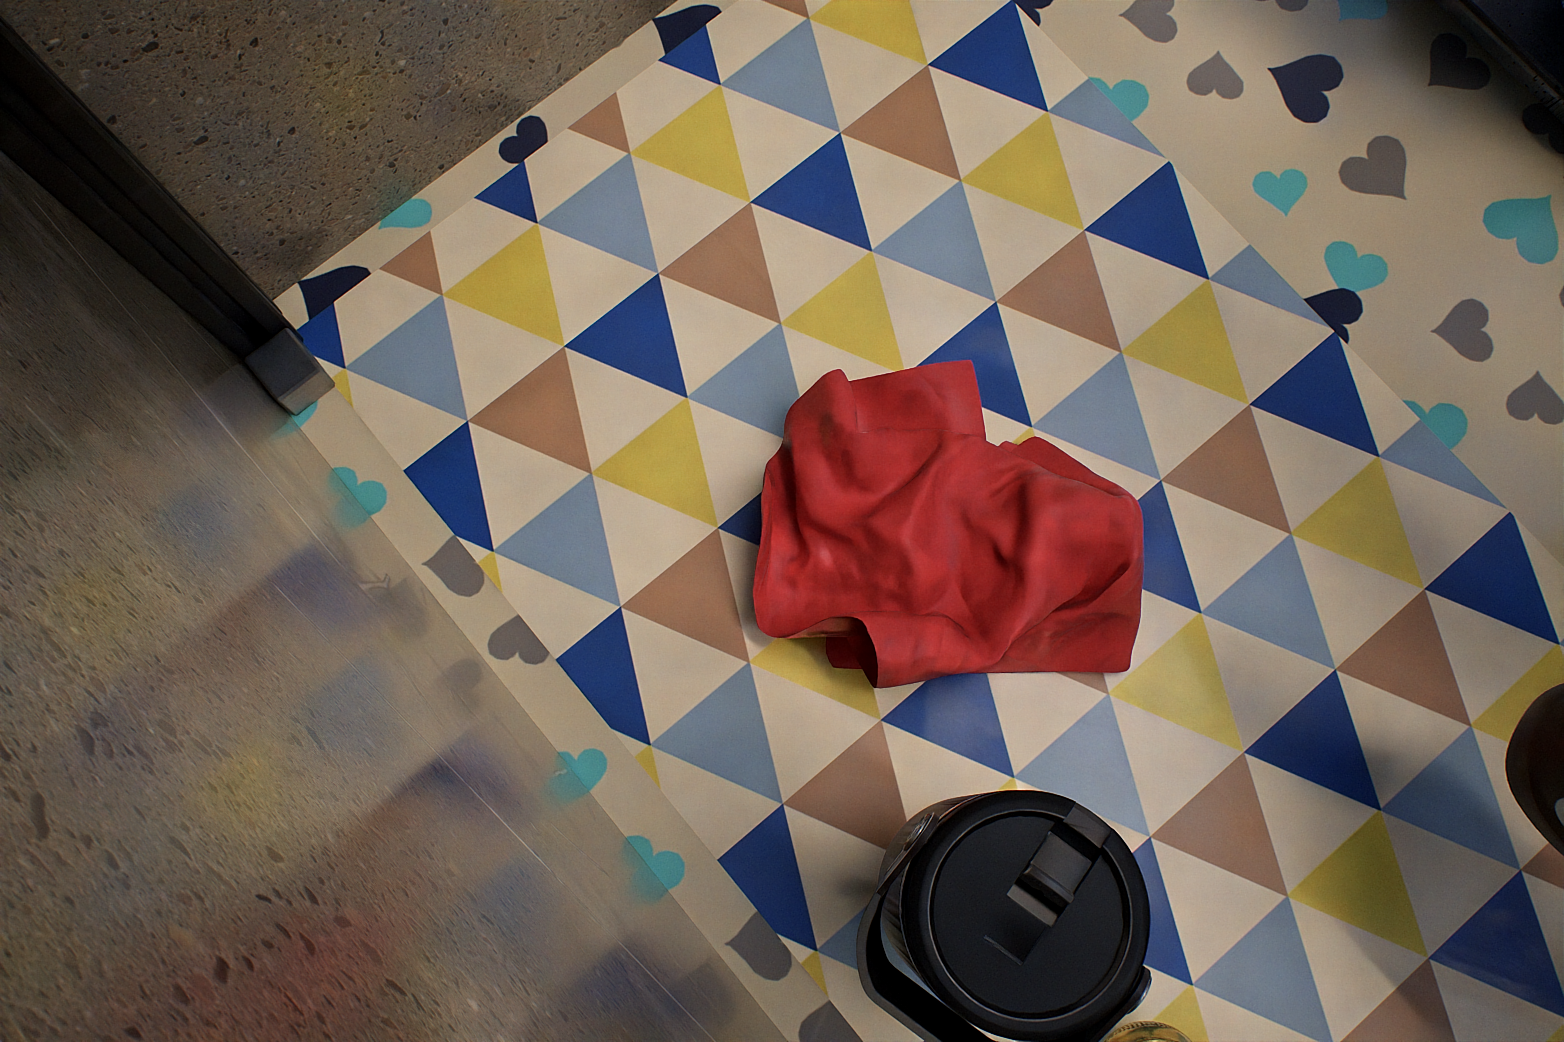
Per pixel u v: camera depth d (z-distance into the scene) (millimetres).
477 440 708
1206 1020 649
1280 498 703
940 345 719
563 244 731
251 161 622
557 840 460
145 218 566
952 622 643
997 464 672
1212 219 735
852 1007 650
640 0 736
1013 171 740
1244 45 757
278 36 569
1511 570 695
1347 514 701
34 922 128
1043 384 715
